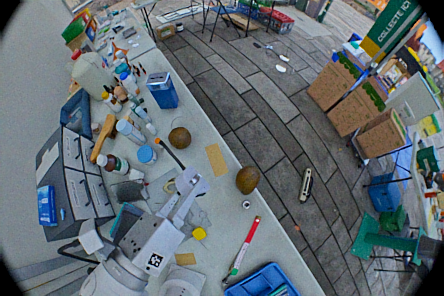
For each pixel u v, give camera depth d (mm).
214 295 325
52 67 522
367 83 729
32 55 294
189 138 441
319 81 1238
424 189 360
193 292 274
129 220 377
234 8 1457
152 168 470
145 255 135
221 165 476
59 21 563
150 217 203
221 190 451
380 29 581
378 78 1869
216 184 457
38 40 322
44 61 423
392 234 714
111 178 453
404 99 661
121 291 91
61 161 263
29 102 308
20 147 228
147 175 462
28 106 300
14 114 205
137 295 105
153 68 625
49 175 245
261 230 408
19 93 232
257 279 343
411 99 572
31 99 323
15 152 196
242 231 408
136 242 154
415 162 459
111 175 456
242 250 383
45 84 449
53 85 537
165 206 252
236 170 471
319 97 1363
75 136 371
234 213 427
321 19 2355
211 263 371
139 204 428
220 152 489
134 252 134
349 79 888
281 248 383
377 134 899
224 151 491
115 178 453
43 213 183
